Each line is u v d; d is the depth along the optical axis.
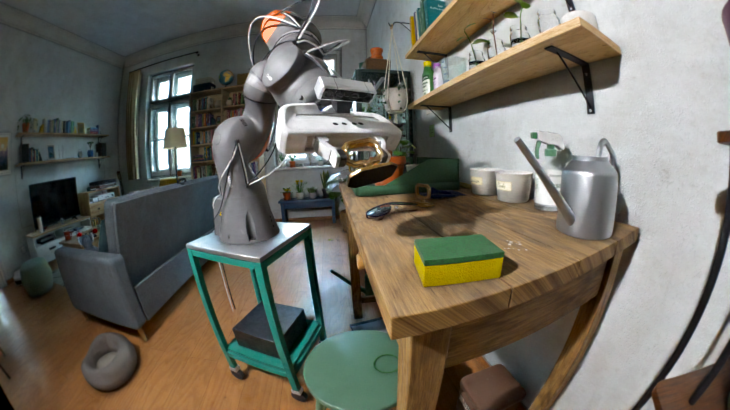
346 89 0.320
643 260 0.295
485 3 0.632
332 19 3.272
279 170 3.550
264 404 0.682
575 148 0.506
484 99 0.904
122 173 2.889
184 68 3.041
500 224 0.446
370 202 0.721
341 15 3.205
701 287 0.125
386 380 0.486
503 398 0.530
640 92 0.281
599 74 0.383
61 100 1.206
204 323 1.149
